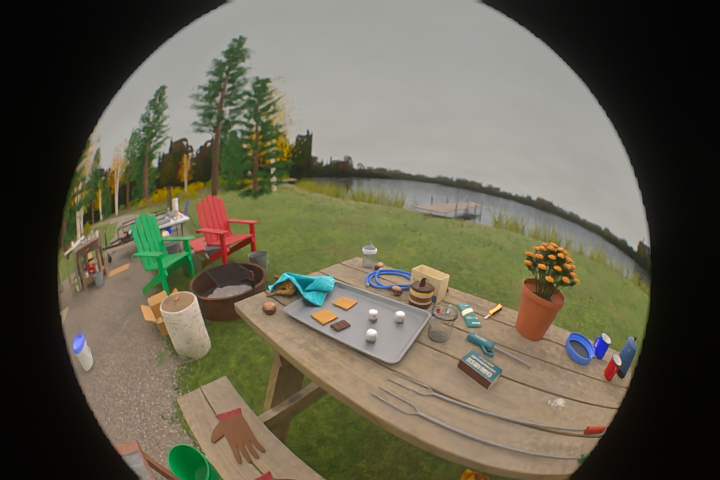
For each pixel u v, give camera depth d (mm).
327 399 1268
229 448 514
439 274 918
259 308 794
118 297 1841
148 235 1995
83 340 643
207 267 2942
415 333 672
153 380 1037
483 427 369
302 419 1110
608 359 380
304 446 941
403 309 823
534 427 318
